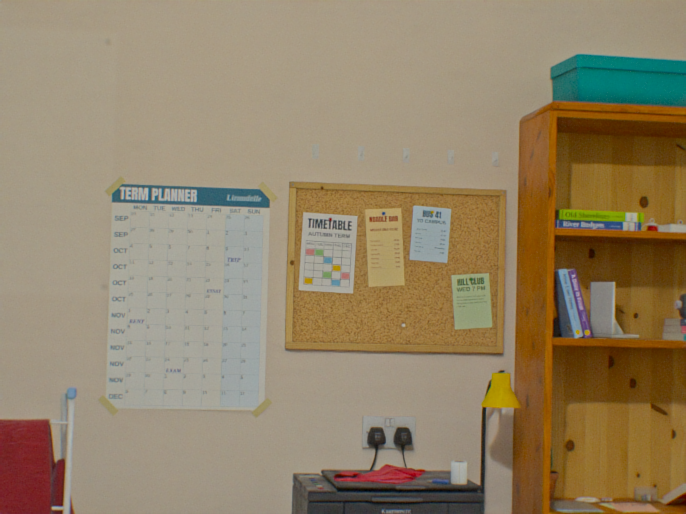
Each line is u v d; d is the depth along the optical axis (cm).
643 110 352.7
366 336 371.8
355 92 375.3
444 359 376.1
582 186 380.4
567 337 358.5
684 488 358.6
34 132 362.7
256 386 368.3
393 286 373.4
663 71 358.7
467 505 328.4
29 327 360.6
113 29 366.6
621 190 382.0
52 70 363.9
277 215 371.0
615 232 352.3
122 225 364.9
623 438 379.4
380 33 376.9
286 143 372.1
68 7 365.1
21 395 359.7
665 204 383.7
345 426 371.5
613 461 378.8
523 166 373.3
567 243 379.2
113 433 362.7
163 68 368.1
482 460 370.6
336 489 327.6
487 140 380.1
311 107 373.4
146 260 365.4
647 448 380.3
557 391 377.3
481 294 376.7
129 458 363.1
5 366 359.4
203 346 366.7
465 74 379.9
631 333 380.9
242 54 371.3
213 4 370.6
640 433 380.2
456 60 379.6
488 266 377.3
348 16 375.8
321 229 371.1
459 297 375.8
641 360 381.0
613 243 381.1
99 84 365.5
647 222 382.7
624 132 376.2
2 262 360.3
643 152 383.3
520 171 376.1
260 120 371.3
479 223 377.4
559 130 375.5
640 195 382.7
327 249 371.1
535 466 353.1
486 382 377.5
